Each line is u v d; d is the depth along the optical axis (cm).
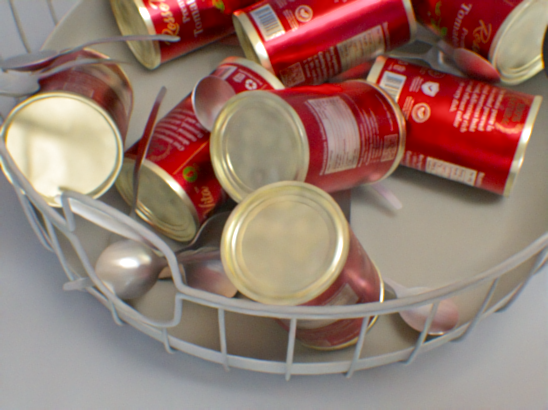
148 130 65.0
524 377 66.9
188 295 55.0
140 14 75.5
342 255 56.4
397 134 68.2
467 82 70.9
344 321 62.1
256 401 65.4
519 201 73.8
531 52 72.9
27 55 69.5
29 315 68.3
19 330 67.7
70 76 64.9
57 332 67.7
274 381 66.2
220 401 65.3
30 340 67.3
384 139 67.0
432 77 70.9
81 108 62.1
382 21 73.3
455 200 74.0
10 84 63.2
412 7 75.4
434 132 69.7
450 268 70.8
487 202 73.9
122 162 68.0
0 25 82.6
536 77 77.5
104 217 64.1
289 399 65.5
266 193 59.1
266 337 67.4
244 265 58.0
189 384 65.9
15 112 61.6
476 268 70.8
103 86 65.8
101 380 65.9
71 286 63.1
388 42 74.6
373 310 54.8
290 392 65.8
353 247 58.3
